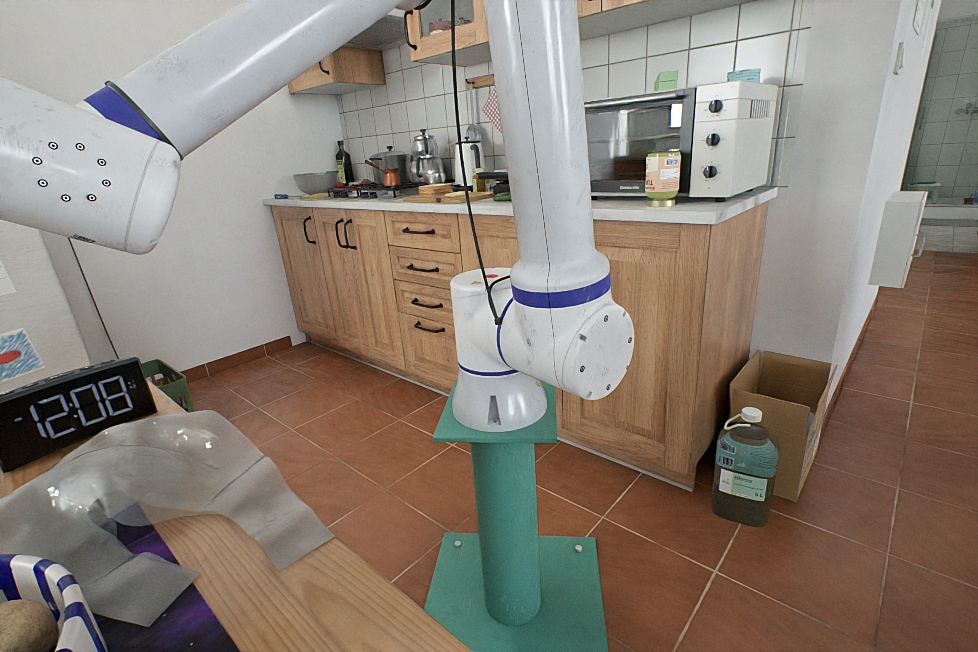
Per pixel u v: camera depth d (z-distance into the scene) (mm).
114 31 2164
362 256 2310
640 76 1772
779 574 1258
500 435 927
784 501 1501
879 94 1370
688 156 1327
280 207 2693
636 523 1457
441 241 1905
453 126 2435
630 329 790
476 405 943
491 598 1158
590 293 713
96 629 357
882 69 1351
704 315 1331
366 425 2097
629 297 1436
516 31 588
